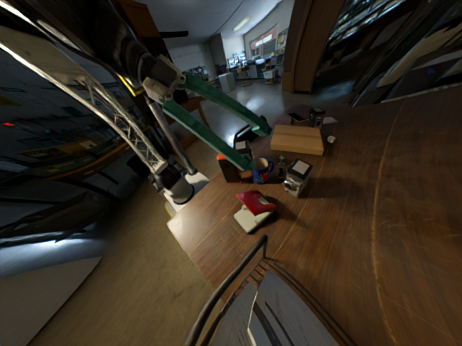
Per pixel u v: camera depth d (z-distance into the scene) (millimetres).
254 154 723
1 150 4901
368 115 718
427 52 1190
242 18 6515
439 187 390
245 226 446
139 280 1042
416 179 411
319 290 280
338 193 433
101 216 1665
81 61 4977
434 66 953
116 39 174
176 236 495
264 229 435
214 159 2052
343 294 273
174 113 236
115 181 2382
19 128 4574
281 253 362
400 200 375
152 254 1191
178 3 3863
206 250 430
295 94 3465
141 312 901
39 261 1542
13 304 1012
